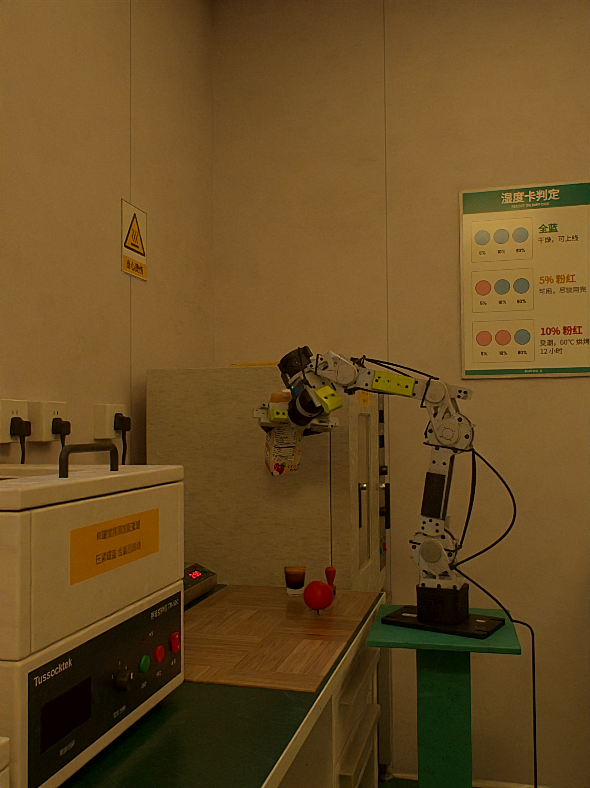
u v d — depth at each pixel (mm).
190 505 1908
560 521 2282
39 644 744
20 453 1523
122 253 1957
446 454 1405
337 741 1299
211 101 2615
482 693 2328
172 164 2282
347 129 2495
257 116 2581
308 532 1824
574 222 2289
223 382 1894
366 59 2485
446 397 1401
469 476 2358
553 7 2332
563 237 2296
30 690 728
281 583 1838
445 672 1378
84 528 829
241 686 1116
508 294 2334
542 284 2308
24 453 1431
